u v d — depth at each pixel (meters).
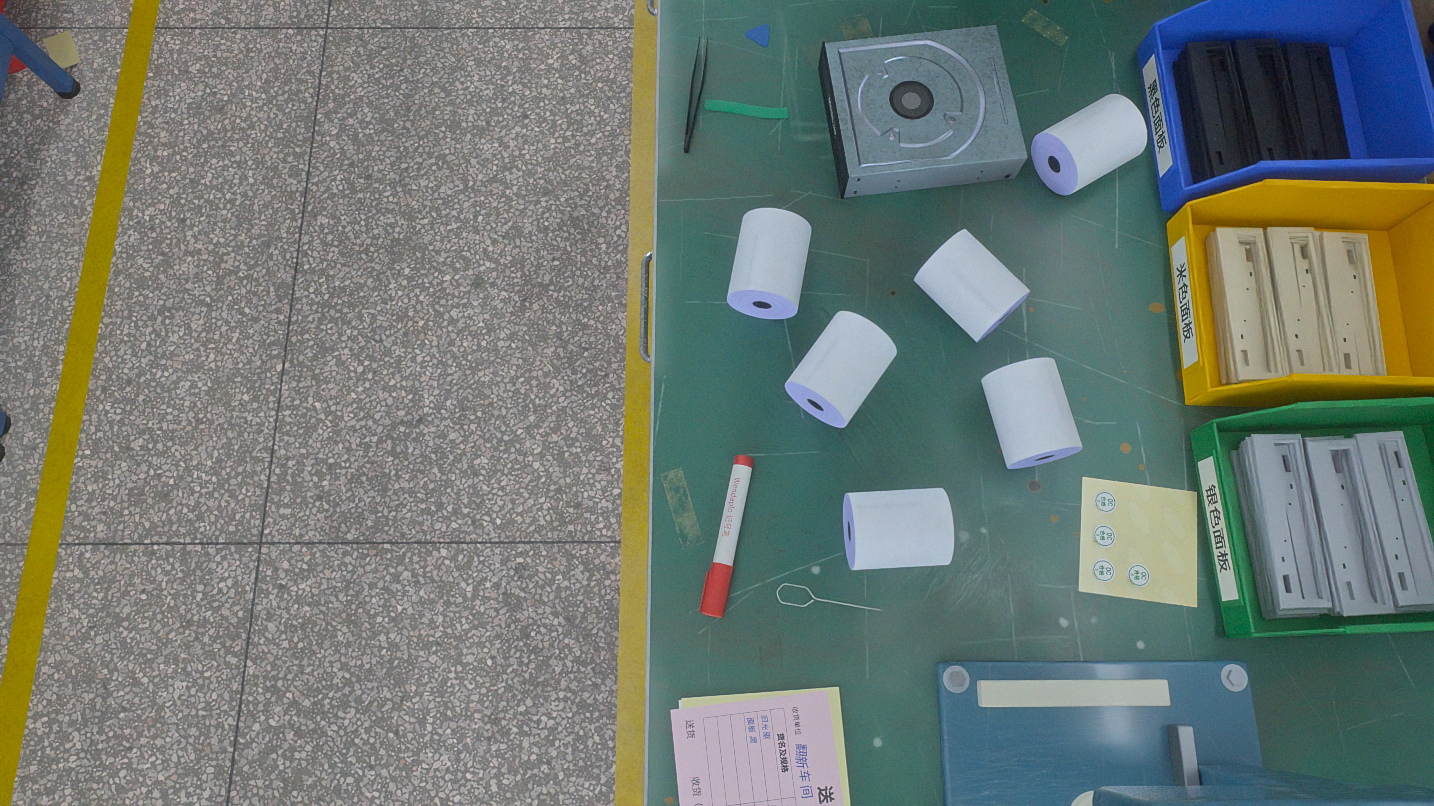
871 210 0.903
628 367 1.656
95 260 1.705
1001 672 0.773
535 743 1.488
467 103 1.798
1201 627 0.800
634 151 1.771
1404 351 0.864
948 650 0.793
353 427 1.625
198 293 1.690
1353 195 0.834
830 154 0.919
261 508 1.586
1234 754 0.757
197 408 1.632
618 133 1.783
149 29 1.837
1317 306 0.853
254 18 1.846
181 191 1.744
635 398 1.641
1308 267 0.867
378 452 1.613
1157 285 0.884
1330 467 0.799
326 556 1.565
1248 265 0.873
